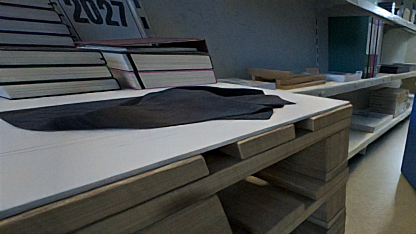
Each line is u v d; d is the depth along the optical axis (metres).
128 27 0.591
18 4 0.434
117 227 0.162
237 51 0.955
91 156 0.178
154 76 0.456
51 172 0.154
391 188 1.267
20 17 0.440
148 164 0.171
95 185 0.148
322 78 1.105
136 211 0.169
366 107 2.408
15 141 0.198
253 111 0.312
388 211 1.079
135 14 0.654
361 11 1.507
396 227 0.981
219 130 0.247
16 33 0.441
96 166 0.165
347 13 1.545
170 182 0.184
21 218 0.122
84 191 0.144
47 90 0.355
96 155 0.180
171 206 0.191
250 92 0.399
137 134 0.226
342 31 1.295
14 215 0.123
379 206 1.111
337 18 1.271
